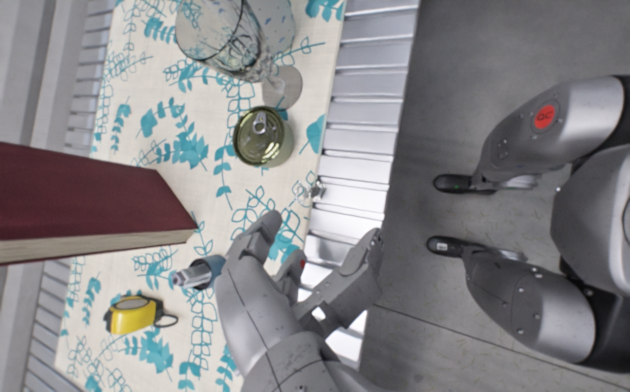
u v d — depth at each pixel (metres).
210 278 0.343
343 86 0.324
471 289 0.416
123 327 0.360
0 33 0.537
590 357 0.243
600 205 0.212
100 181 0.324
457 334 0.893
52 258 0.251
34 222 0.231
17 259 0.228
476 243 0.880
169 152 0.428
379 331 0.988
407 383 0.941
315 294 0.157
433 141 0.959
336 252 0.314
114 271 0.461
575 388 0.773
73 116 0.541
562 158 0.294
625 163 0.201
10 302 0.625
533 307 0.275
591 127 0.256
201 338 0.380
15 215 0.224
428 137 0.966
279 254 0.341
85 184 0.303
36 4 0.573
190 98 0.418
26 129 0.596
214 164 0.391
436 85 0.966
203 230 0.391
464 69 0.935
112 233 0.280
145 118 0.455
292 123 0.346
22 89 0.577
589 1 0.816
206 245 0.387
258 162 0.320
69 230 0.249
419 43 0.998
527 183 0.530
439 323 0.915
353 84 0.319
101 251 0.292
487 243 0.877
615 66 0.783
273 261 0.344
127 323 0.363
